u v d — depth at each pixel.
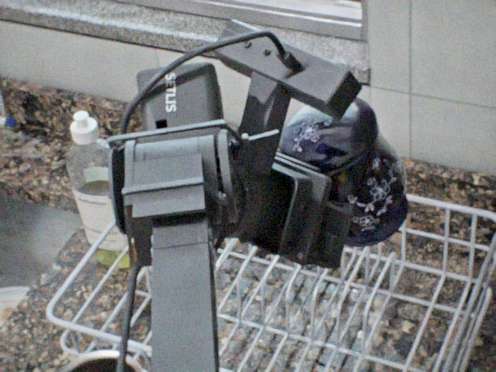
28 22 1.423
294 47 0.738
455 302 1.205
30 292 1.292
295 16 1.287
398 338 1.175
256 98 0.751
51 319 1.079
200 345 0.525
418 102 1.234
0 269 1.604
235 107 1.371
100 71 1.436
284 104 0.748
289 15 1.290
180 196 0.602
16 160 1.492
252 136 0.755
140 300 1.261
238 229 0.747
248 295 1.248
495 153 1.237
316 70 0.719
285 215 0.777
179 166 0.620
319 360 1.163
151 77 0.710
